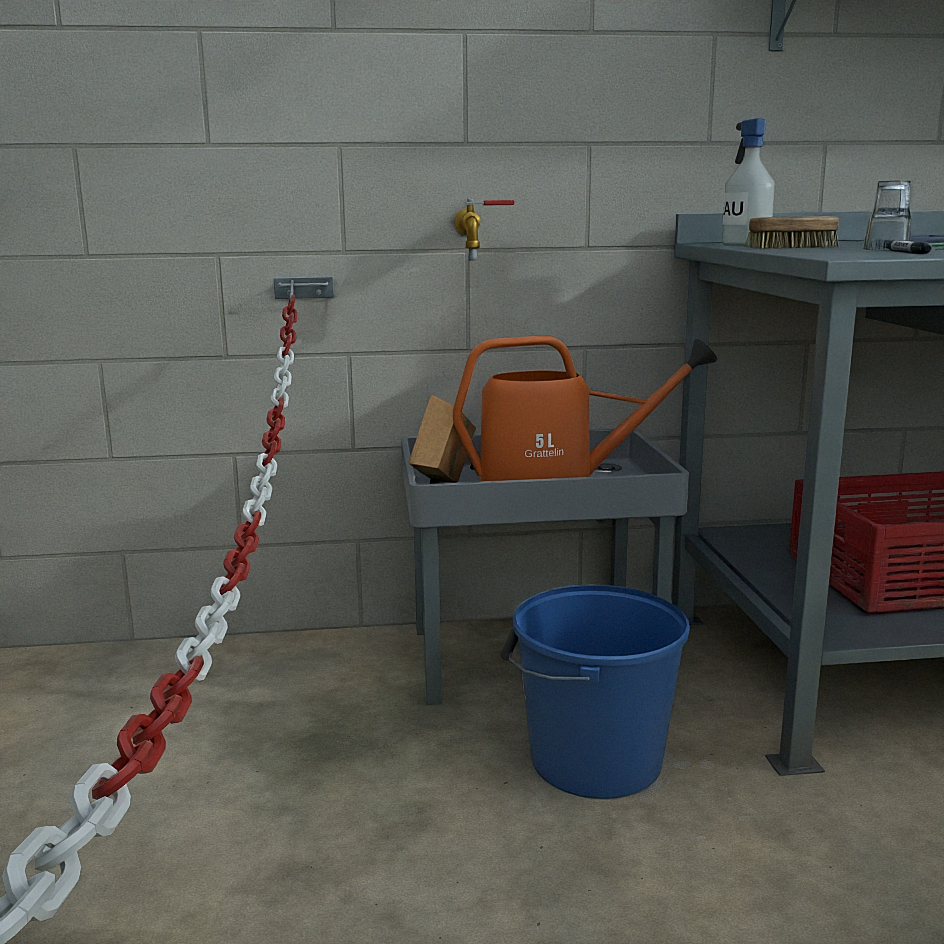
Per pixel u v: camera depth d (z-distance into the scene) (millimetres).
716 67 1922
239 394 1989
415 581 2085
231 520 2060
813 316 2089
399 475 2077
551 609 1678
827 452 1446
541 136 1919
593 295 2019
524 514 1718
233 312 1942
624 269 2012
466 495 1695
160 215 1875
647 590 2223
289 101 1846
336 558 2112
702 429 2040
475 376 2037
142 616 2096
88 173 1839
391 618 2167
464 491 1692
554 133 1920
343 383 2008
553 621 1684
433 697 1819
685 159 1964
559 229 1973
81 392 1950
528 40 1867
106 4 1764
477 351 1742
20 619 2065
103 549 2045
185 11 1783
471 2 1836
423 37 1843
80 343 1923
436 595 1762
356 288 1958
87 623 2085
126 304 1913
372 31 1830
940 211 2023
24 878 369
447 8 1834
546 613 1672
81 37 1774
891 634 1603
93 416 1966
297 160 1877
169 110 1826
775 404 2134
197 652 743
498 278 1986
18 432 1957
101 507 2019
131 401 1967
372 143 1885
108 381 1950
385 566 2131
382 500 2088
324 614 2145
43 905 371
